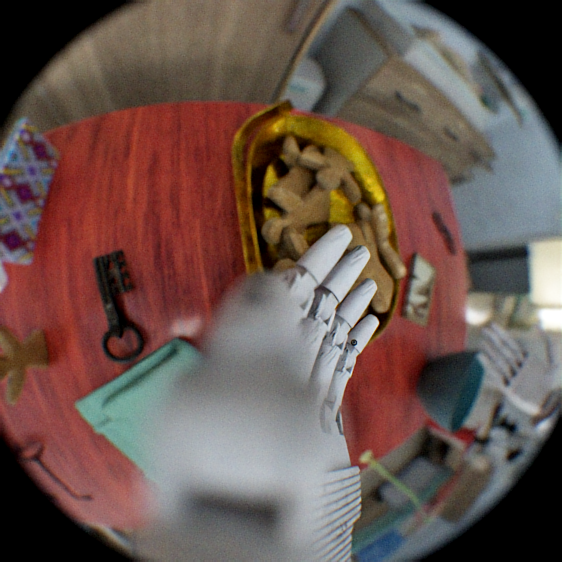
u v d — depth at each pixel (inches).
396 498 43.95
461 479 44.15
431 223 15.57
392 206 13.63
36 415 5.18
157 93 12.64
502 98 20.84
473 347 48.32
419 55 12.21
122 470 6.83
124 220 8.02
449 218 17.19
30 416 4.95
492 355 8.10
